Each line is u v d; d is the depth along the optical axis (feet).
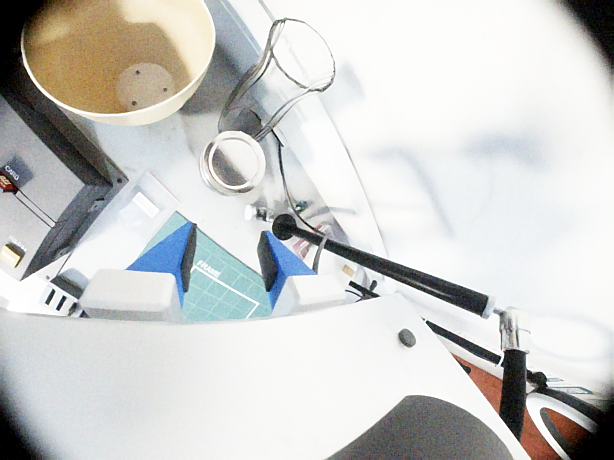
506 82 0.273
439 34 0.301
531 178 0.389
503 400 0.164
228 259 0.983
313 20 0.474
